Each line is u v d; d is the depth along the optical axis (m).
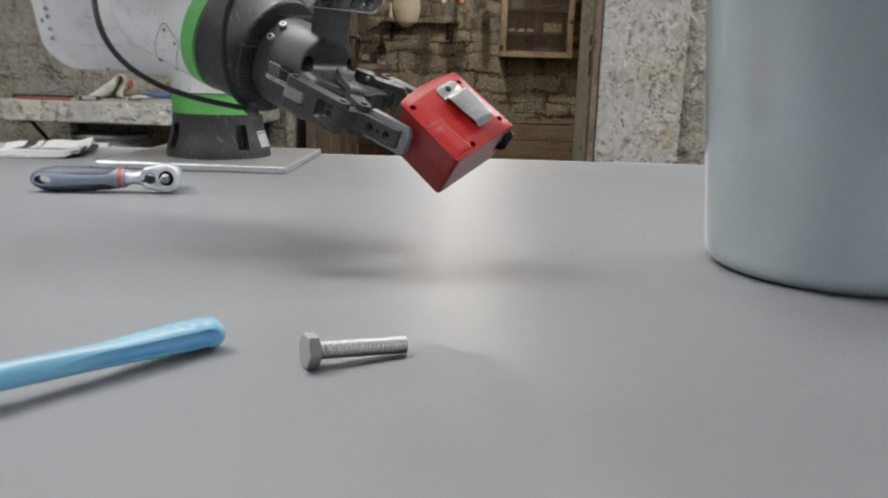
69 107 2.301
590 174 1.237
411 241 0.732
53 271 0.599
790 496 0.307
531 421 0.365
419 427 0.356
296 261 0.647
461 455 0.331
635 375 0.423
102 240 0.704
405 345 0.440
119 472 0.311
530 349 0.458
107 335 0.464
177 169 0.952
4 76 2.698
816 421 0.374
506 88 7.536
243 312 0.512
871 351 0.471
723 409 0.384
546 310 0.533
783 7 0.558
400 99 0.689
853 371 0.439
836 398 0.401
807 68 0.554
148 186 0.949
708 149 0.658
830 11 0.537
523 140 7.152
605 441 0.347
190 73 0.723
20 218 0.789
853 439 0.357
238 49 0.667
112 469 0.314
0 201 0.876
